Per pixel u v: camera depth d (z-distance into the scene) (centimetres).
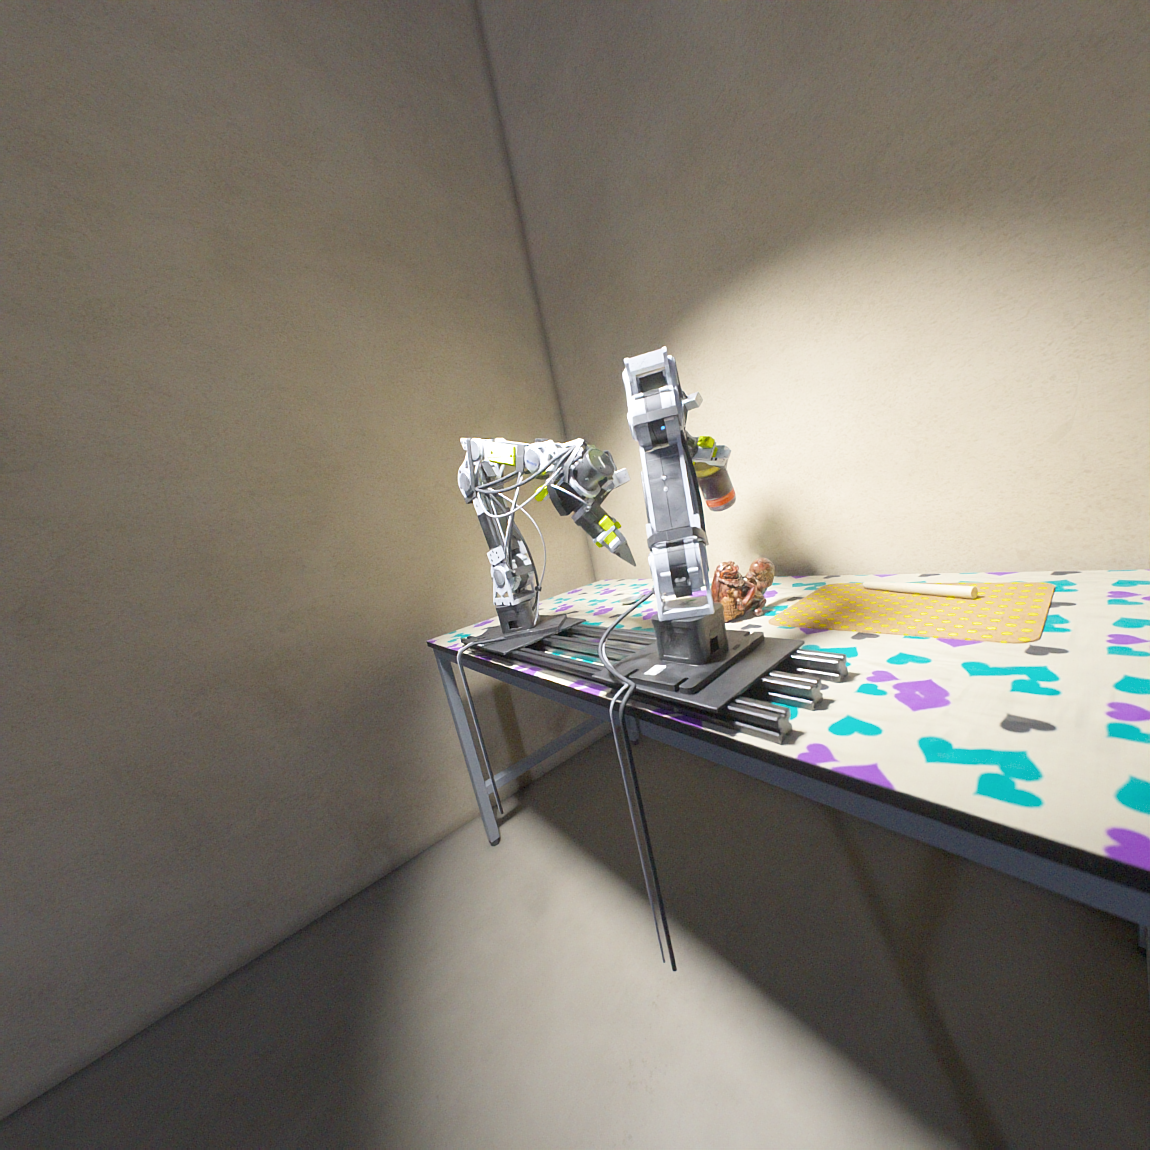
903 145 81.2
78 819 99.5
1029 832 29.6
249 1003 107.6
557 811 154.5
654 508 63.1
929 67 76.1
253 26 116.8
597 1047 83.8
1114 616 56.8
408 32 141.5
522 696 172.3
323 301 127.9
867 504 102.3
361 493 135.1
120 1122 88.2
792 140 94.3
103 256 100.5
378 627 138.8
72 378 97.9
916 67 77.3
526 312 170.6
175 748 109.5
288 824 124.6
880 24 79.3
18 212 92.8
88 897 100.7
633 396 63.8
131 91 102.9
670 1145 69.1
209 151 111.7
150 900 107.1
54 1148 86.2
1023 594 69.7
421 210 145.0
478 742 160.9
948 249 80.4
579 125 135.6
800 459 111.4
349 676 133.8
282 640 123.0
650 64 113.4
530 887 124.4
